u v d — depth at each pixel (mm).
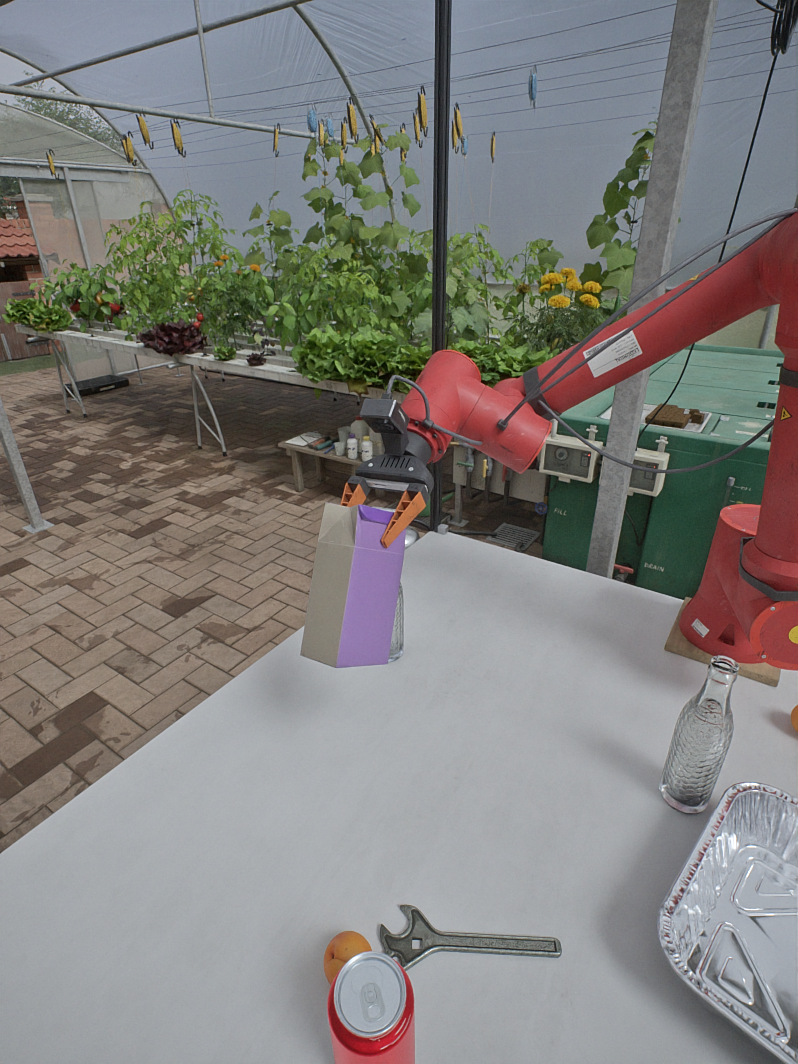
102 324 5023
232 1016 518
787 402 640
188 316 3888
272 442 4387
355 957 448
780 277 619
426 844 658
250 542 2982
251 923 587
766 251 655
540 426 747
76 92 5375
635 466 769
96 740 1835
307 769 753
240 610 2448
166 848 660
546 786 723
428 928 574
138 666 2144
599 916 586
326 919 589
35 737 1854
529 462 753
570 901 600
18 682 2079
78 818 696
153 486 3669
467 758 764
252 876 630
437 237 1052
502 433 743
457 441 2850
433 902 602
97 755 1781
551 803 702
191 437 4531
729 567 826
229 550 2912
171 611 2451
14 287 7271
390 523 643
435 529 1326
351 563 608
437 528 1324
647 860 637
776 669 880
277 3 2929
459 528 3074
